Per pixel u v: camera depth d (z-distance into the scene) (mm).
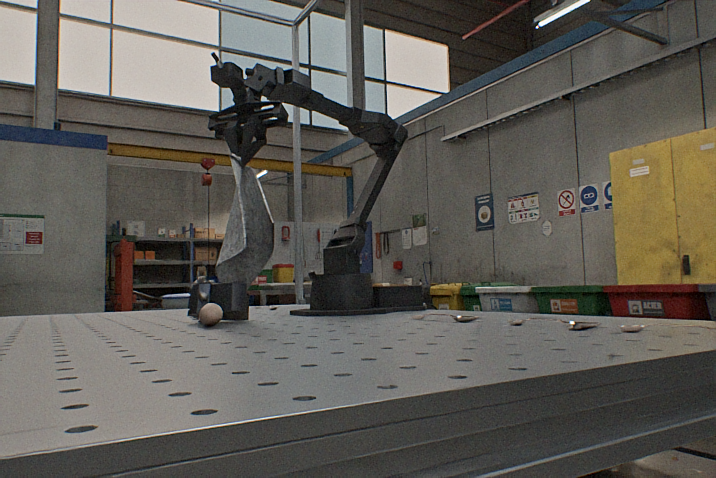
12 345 601
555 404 329
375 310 1051
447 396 287
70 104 9371
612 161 4358
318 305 1087
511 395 310
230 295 892
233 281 973
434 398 283
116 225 9465
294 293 4777
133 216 9621
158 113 10119
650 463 2674
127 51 9962
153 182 9848
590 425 358
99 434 215
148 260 9116
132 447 209
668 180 3966
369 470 272
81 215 5963
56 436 213
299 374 351
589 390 346
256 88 1008
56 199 5852
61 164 5907
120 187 9554
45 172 5822
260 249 984
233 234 911
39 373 384
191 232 9522
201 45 10586
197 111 10430
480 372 341
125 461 207
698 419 423
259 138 994
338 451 253
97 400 283
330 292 1074
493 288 3088
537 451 345
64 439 209
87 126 9478
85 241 5960
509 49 15200
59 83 9340
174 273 9895
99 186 6082
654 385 380
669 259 3946
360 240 1110
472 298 5572
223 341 586
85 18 9552
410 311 1140
